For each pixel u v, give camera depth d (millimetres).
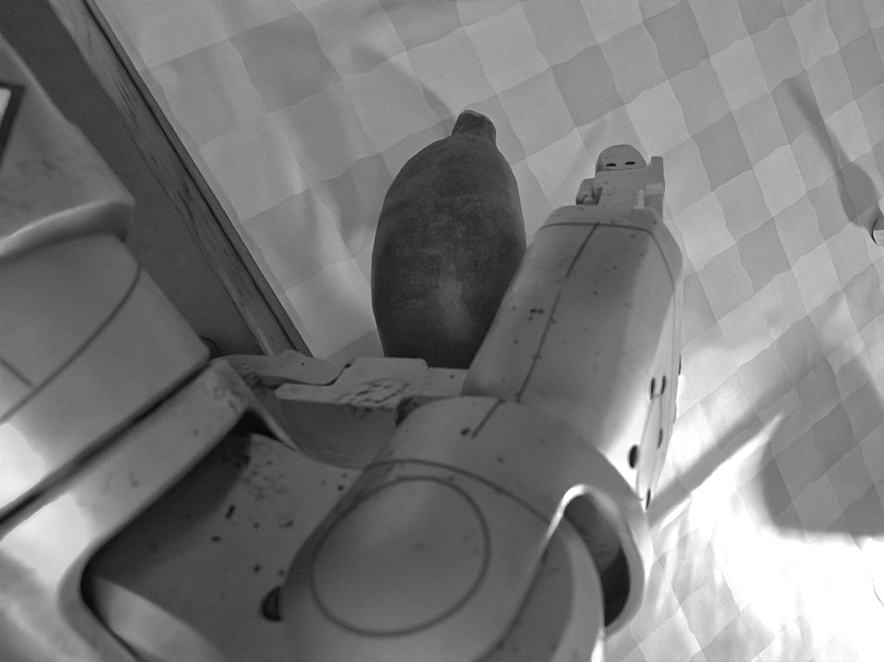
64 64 992
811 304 388
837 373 396
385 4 277
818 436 395
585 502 120
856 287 403
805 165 380
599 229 151
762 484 378
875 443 416
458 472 97
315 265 271
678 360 172
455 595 79
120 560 92
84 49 237
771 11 365
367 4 275
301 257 269
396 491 95
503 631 78
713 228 355
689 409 354
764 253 370
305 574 86
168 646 85
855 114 396
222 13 253
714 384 360
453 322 214
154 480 88
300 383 162
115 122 1022
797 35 373
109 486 85
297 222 268
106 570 90
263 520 102
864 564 417
